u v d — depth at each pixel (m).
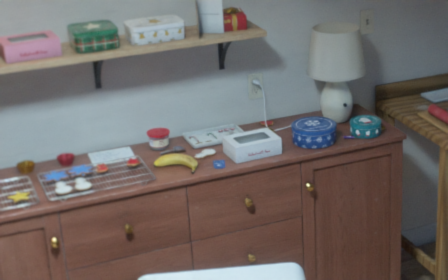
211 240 3.581
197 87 3.828
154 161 3.590
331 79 3.803
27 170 3.491
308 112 4.117
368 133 3.770
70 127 3.639
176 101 3.807
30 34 3.367
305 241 3.789
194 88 3.824
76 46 3.348
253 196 3.599
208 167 3.527
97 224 3.337
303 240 3.783
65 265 3.335
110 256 3.405
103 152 3.683
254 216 3.633
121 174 3.428
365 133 3.769
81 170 3.429
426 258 4.160
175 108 3.816
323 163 3.696
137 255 3.455
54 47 3.314
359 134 3.778
